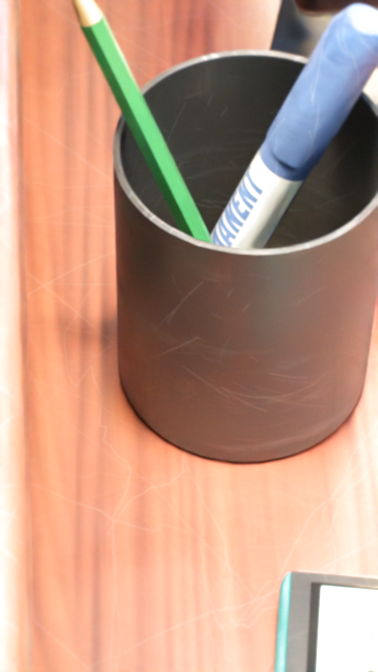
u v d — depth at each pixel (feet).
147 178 1.968
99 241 2.189
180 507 1.970
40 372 2.074
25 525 0.998
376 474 1.997
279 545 1.943
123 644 1.872
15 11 1.235
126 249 1.853
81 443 2.017
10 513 0.989
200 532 1.951
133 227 1.809
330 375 1.931
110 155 2.271
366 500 1.977
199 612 1.895
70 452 2.010
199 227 1.899
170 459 2.006
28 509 1.051
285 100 1.946
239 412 1.932
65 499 1.974
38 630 1.881
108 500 1.974
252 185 1.913
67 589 1.909
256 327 1.827
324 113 1.827
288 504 1.973
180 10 2.425
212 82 1.926
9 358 1.050
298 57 1.900
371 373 2.077
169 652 1.868
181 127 1.955
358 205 1.972
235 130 1.985
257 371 1.880
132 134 1.885
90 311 2.126
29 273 2.159
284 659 1.813
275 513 1.966
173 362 1.905
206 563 1.929
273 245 2.117
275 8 2.429
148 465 2.001
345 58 1.781
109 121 2.305
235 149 2.007
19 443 1.021
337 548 1.941
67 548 1.938
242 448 1.979
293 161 1.872
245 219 1.936
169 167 1.849
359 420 2.039
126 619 1.889
